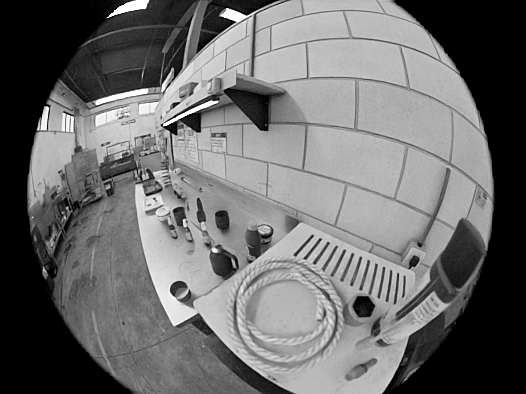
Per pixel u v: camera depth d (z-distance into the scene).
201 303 0.175
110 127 4.084
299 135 0.570
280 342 0.120
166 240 0.622
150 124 5.885
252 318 0.161
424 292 0.053
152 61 2.578
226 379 0.405
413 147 0.271
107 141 4.216
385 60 0.203
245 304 0.168
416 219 0.307
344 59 0.310
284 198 0.735
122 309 0.660
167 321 0.776
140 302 0.840
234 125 0.829
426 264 0.264
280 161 0.682
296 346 0.117
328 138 0.489
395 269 0.200
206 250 0.599
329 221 0.591
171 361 0.425
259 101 0.595
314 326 0.143
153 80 4.171
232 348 0.115
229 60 0.670
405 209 0.340
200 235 0.687
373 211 0.439
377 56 0.216
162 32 1.333
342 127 0.440
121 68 1.892
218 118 0.921
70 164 1.580
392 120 0.296
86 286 0.558
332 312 0.144
